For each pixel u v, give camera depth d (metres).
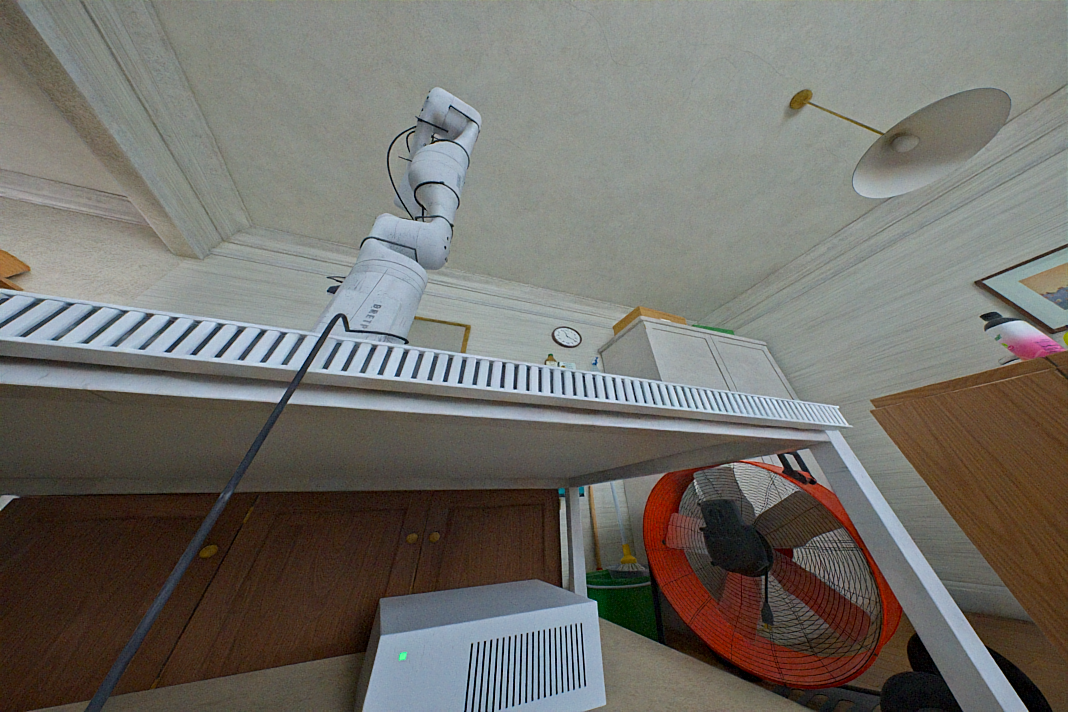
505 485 1.142
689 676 0.591
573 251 2.363
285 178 1.779
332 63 1.341
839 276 2.324
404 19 1.232
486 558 1.100
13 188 1.712
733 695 0.526
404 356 0.280
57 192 1.763
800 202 2.055
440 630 0.496
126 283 1.647
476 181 1.839
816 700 0.855
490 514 1.193
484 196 1.927
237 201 1.879
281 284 1.972
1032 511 0.369
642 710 0.497
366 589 0.943
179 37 1.252
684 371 2.010
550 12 1.230
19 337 0.187
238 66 1.338
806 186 1.953
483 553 1.106
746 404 0.428
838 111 1.583
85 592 0.765
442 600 0.656
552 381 0.327
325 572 0.935
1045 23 1.316
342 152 1.666
